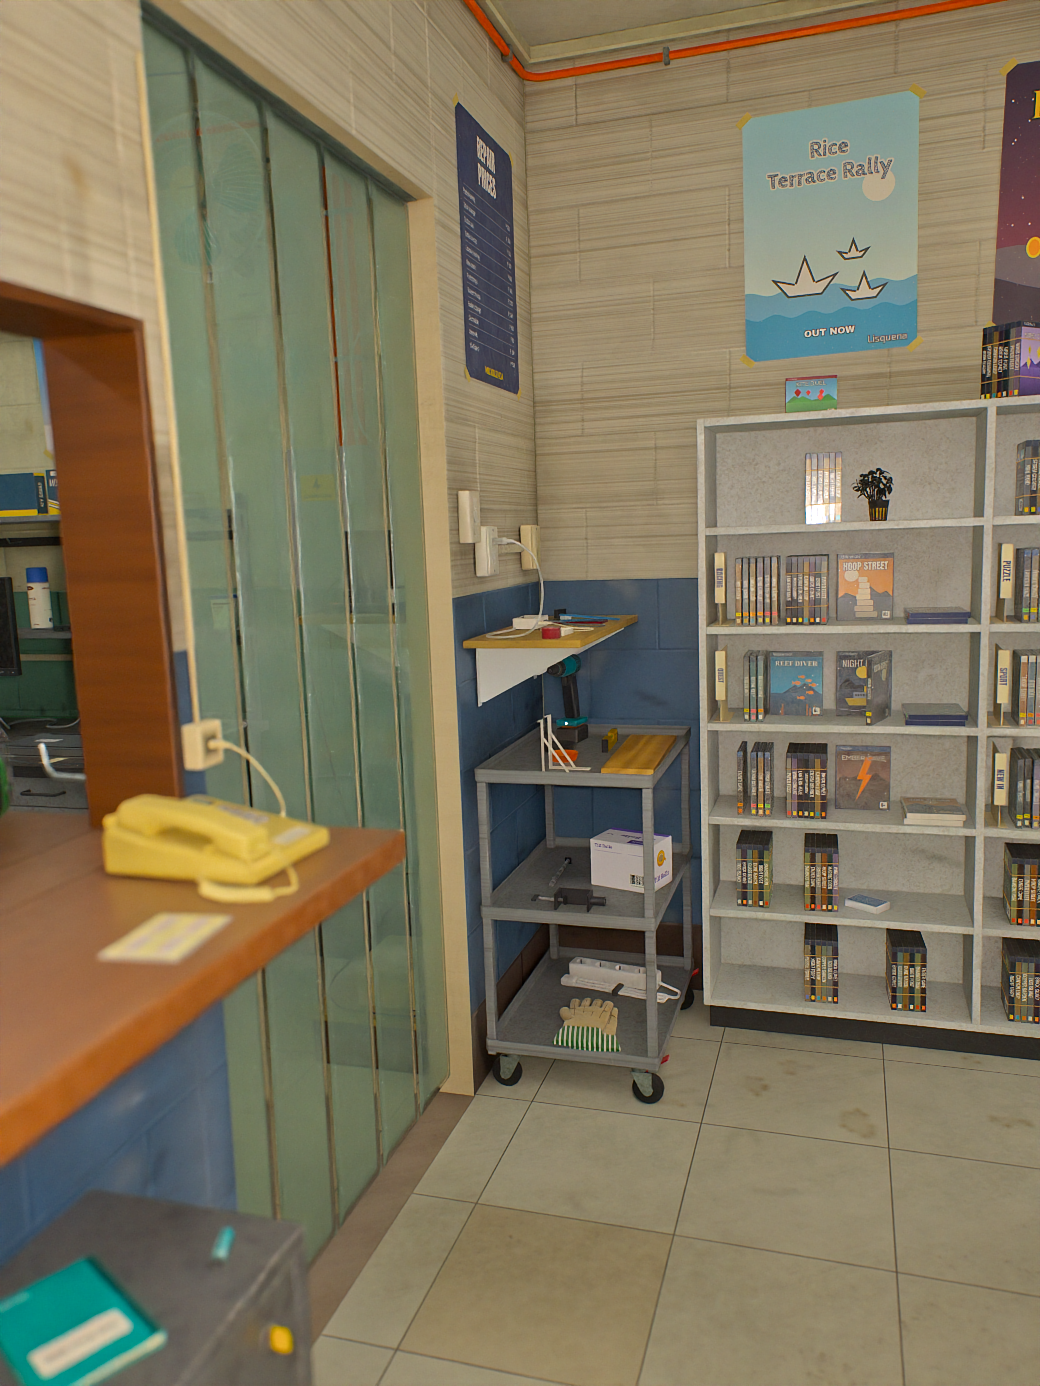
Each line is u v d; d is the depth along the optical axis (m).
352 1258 2.040
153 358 1.389
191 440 3.358
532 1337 1.830
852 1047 2.781
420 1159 2.348
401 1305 1.916
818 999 2.819
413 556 2.441
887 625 2.597
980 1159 2.289
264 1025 3.025
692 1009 3.025
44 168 1.205
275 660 3.389
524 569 2.909
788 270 2.783
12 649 3.235
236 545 3.368
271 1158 2.379
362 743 3.344
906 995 2.751
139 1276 1.117
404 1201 2.204
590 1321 1.861
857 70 2.673
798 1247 2.030
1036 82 2.568
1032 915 2.635
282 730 3.419
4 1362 1.012
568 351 2.978
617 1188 2.225
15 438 3.544
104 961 1.002
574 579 3.070
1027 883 2.628
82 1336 1.021
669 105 2.809
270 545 3.334
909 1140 2.363
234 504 3.348
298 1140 2.444
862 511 2.804
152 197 1.371
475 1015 2.600
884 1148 2.336
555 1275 1.976
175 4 1.459
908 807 2.714
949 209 2.659
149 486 1.366
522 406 2.926
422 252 2.330
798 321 2.793
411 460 2.408
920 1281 1.934
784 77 2.722
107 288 1.304
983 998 2.818
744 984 2.945
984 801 2.593
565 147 2.900
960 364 2.702
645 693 3.059
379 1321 1.880
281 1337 1.117
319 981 3.308
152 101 3.145
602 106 2.857
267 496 3.313
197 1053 1.499
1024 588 2.519
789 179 2.750
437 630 2.451
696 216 2.829
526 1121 2.485
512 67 2.817
